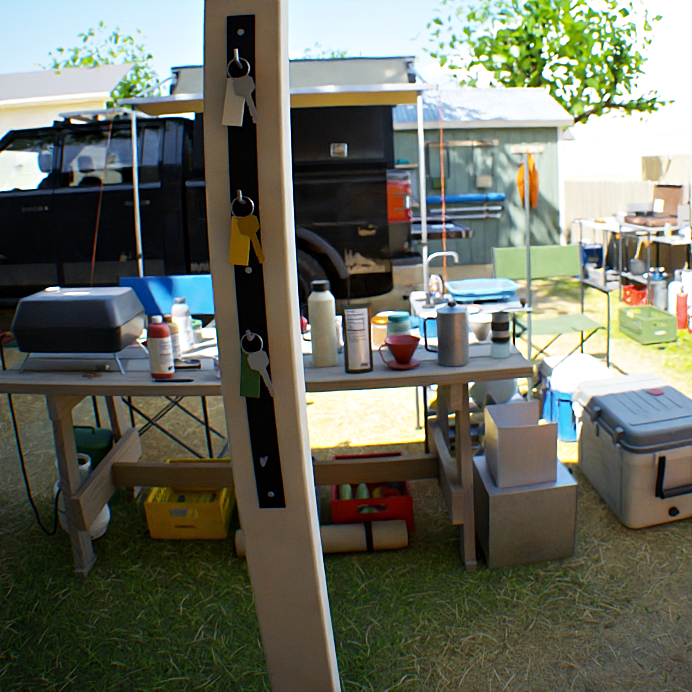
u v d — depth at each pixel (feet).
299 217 16.020
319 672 2.323
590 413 7.838
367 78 15.434
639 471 6.670
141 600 5.459
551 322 11.949
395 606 5.634
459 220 29.211
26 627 4.894
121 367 5.952
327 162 16.345
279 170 2.180
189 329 6.820
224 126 2.145
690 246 18.087
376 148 16.540
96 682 4.315
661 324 16.334
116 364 6.317
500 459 6.325
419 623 5.354
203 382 5.805
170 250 15.658
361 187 16.180
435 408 9.265
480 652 4.887
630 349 14.384
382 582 6.063
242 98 2.085
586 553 6.418
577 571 6.083
